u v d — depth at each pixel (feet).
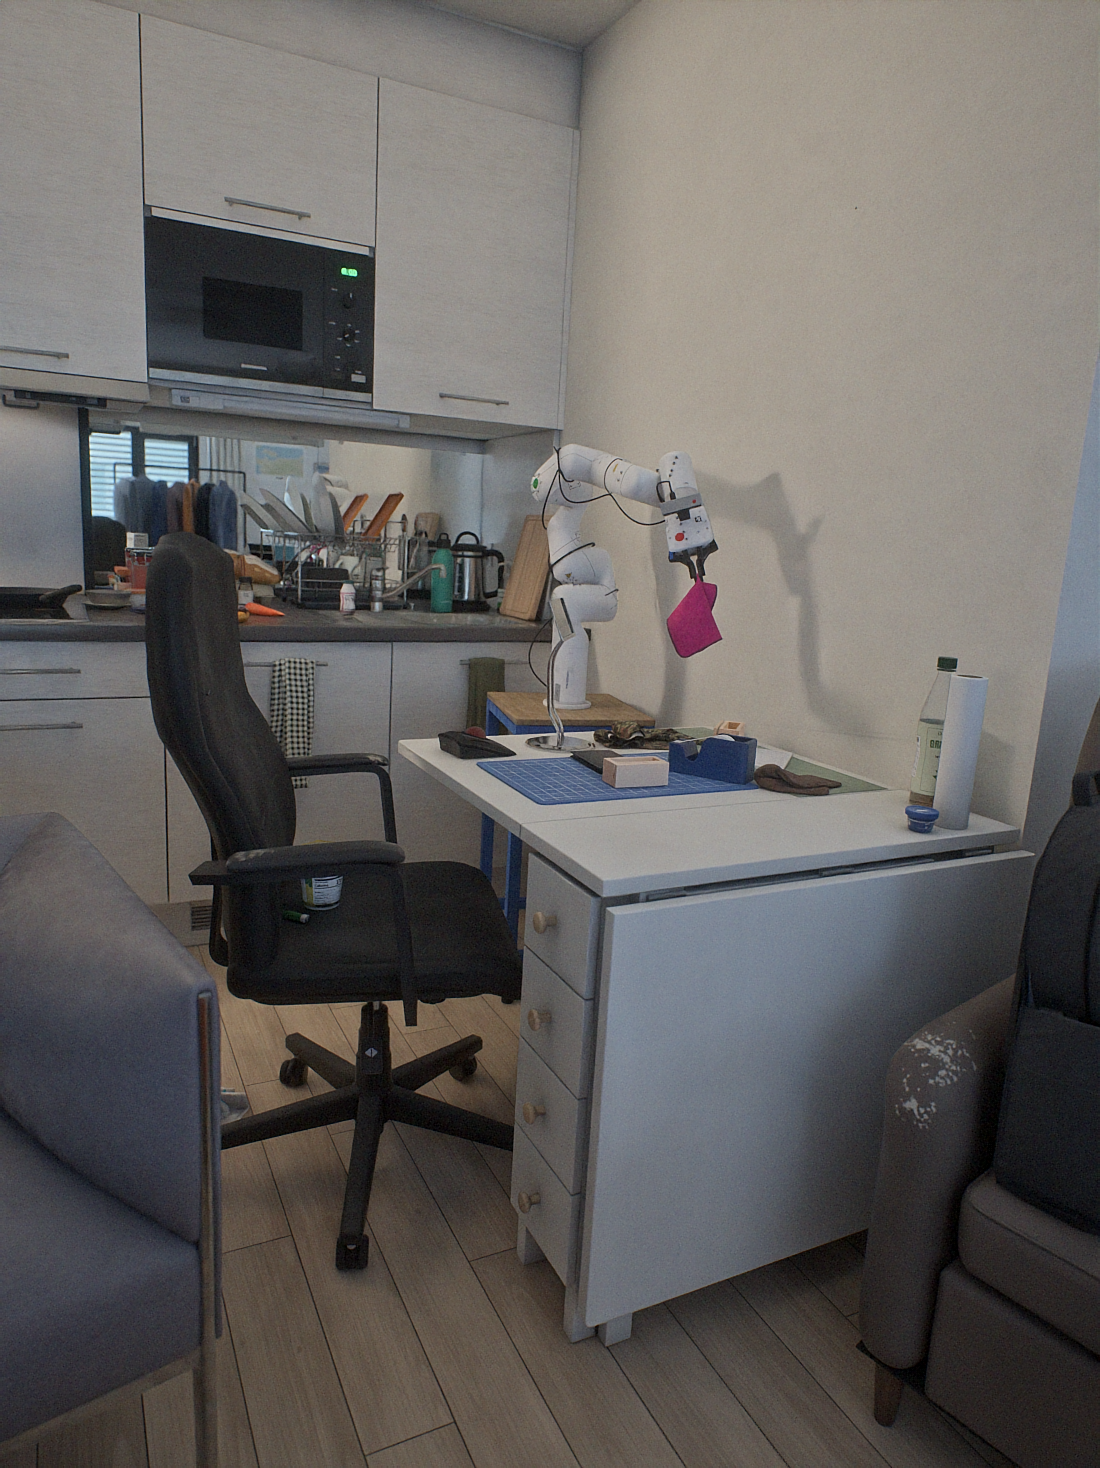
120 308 8.175
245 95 8.274
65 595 8.400
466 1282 5.114
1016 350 5.388
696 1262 4.730
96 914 3.729
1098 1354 3.547
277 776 5.978
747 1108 4.676
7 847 4.570
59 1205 3.326
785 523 7.149
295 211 8.494
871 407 6.356
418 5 8.775
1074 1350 3.652
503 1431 4.279
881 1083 5.080
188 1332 3.373
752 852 4.662
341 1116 5.927
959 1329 3.968
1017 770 5.484
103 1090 3.293
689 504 6.790
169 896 8.546
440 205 9.169
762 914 4.470
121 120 7.916
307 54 8.456
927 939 5.016
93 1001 3.376
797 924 4.582
